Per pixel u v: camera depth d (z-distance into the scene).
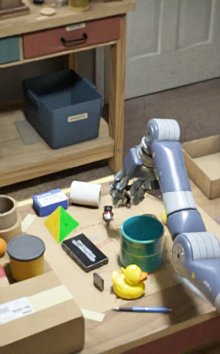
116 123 3.614
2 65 3.174
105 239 2.050
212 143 2.353
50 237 2.054
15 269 1.893
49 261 1.978
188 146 2.319
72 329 1.693
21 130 3.739
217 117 4.225
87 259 1.955
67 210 2.148
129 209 2.155
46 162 3.555
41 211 2.108
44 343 1.672
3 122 3.802
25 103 3.739
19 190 3.668
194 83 4.529
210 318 1.858
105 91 4.259
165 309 1.834
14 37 3.119
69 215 2.062
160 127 1.787
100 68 4.140
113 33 3.326
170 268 1.962
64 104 3.880
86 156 3.653
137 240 2.006
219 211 2.154
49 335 1.666
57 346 1.699
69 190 2.224
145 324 1.807
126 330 1.791
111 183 1.985
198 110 4.283
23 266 1.876
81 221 2.110
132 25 4.109
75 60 3.945
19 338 1.627
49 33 3.182
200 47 4.398
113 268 1.960
